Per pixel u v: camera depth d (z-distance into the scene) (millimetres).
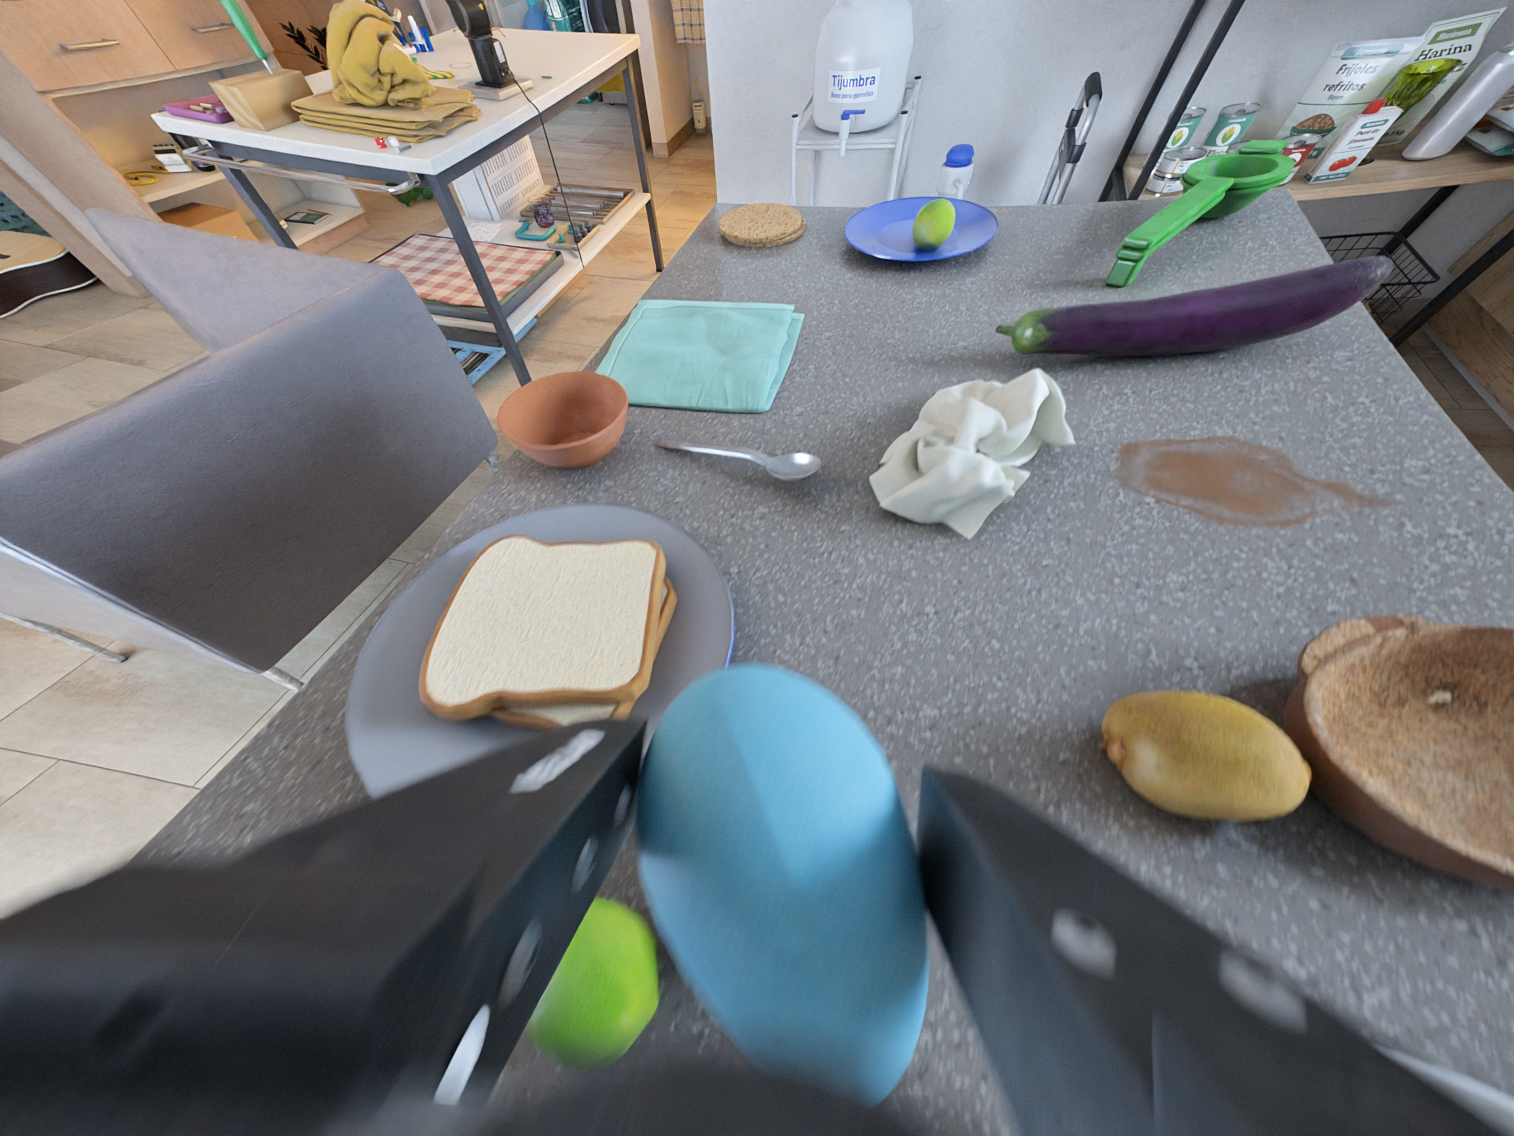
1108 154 1796
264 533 972
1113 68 1677
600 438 381
